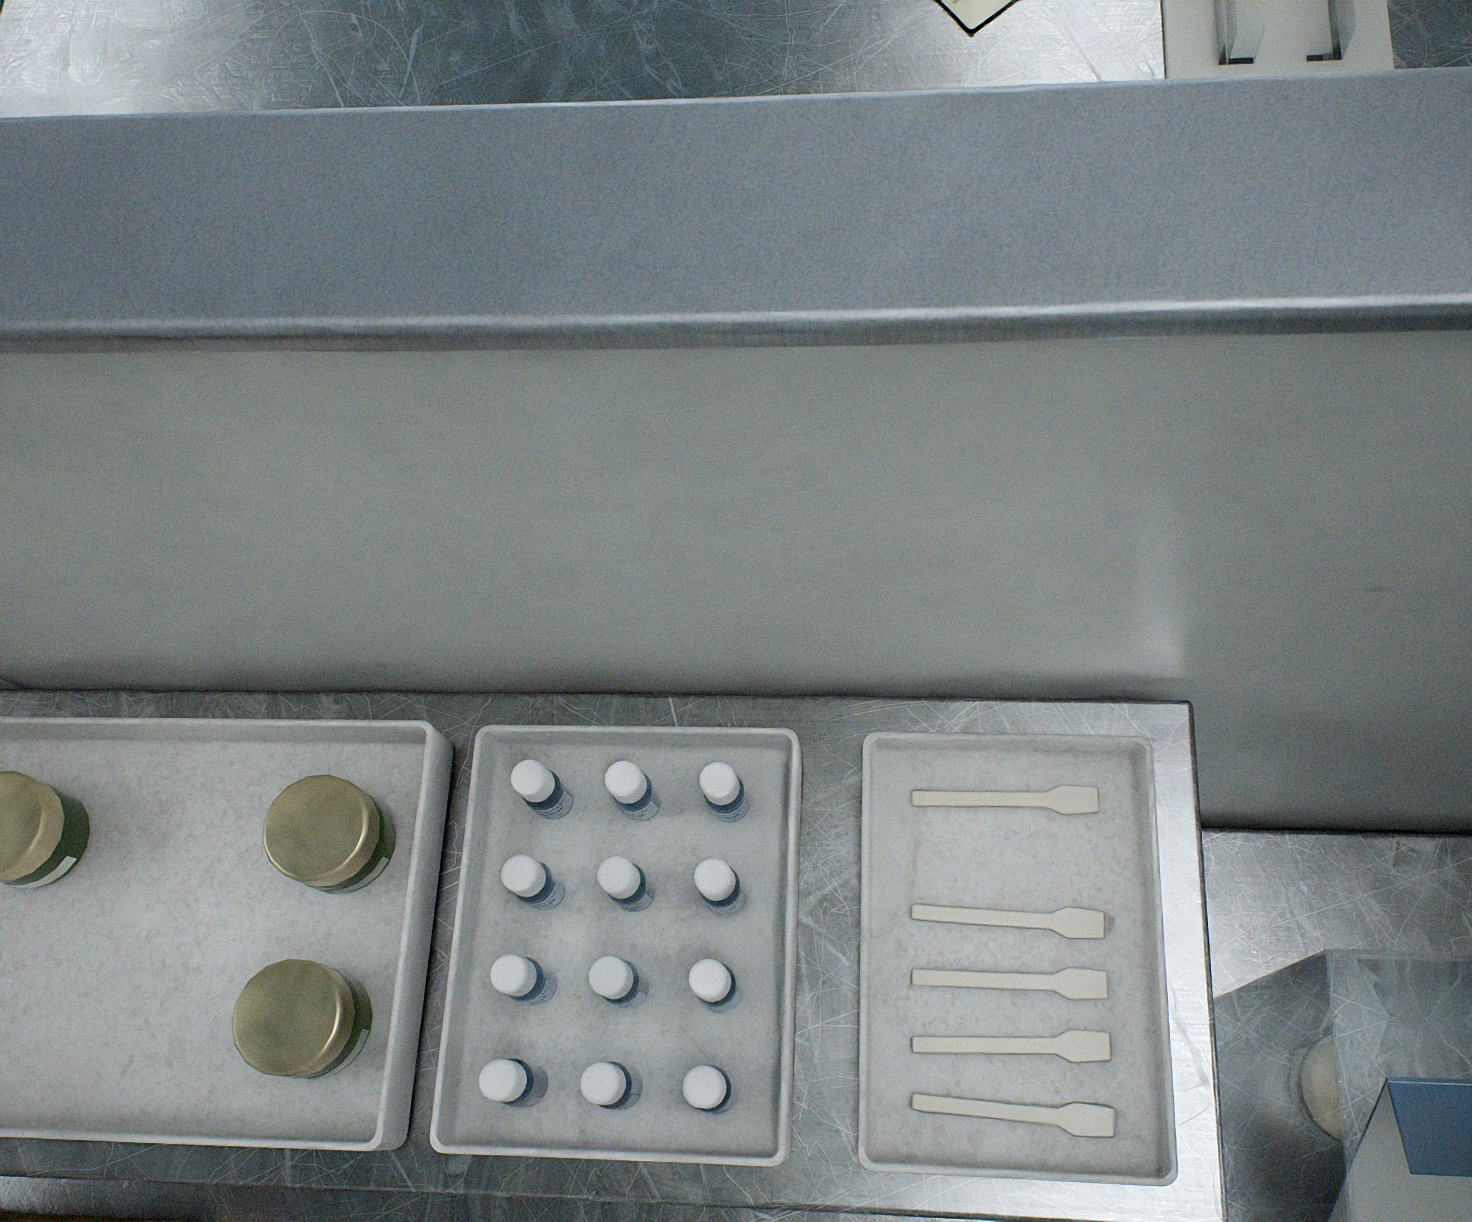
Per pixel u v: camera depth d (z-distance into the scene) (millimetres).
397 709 608
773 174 328
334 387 365
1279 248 309
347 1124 552
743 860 569
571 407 369
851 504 419
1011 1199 523
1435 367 335
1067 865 556
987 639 530
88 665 608
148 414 384
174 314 332
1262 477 393
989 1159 525
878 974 550
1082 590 478
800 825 575
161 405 379
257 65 1035
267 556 479
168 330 332
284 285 332
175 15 1057
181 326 332
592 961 563
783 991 532
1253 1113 756
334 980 537
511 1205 777
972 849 562
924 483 403
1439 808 757
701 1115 540
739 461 395
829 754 583
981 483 402
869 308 315
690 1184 536
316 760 601
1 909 594
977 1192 525
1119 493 405
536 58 1012
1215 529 427
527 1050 554
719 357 341
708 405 364
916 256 318
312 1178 550
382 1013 564
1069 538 437
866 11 997
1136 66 960
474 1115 548
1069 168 321
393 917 576
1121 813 561
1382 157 314
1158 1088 525
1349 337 324
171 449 404
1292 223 311
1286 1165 746
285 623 545
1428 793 727
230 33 1046
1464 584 461
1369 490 398
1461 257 304
